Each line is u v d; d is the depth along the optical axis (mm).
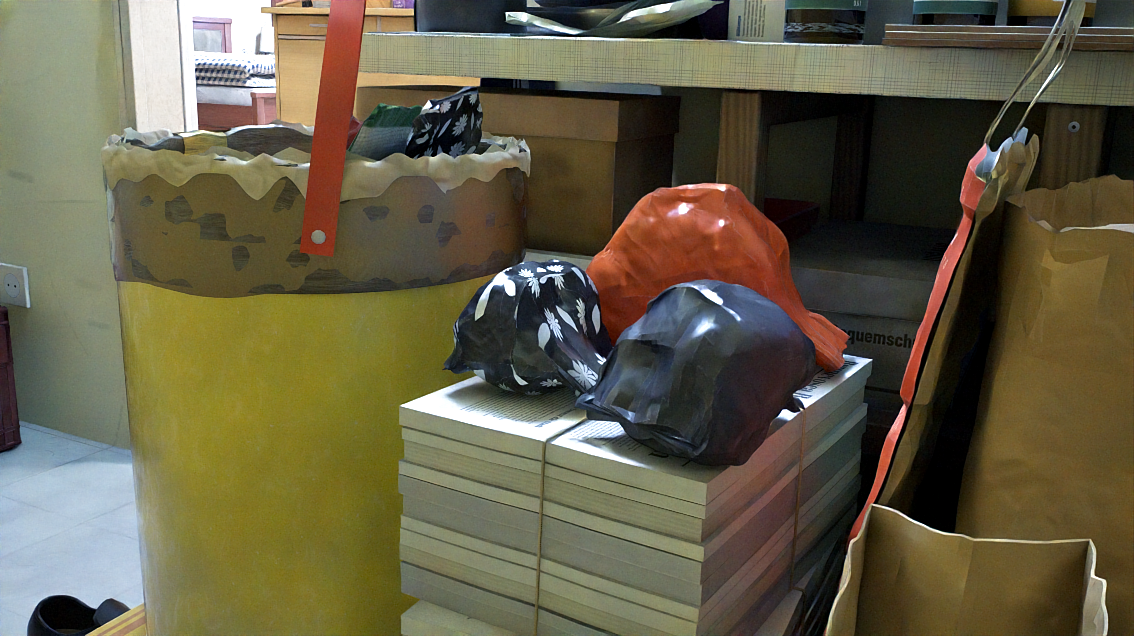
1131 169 1217
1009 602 469
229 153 715
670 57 914
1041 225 506
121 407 2123
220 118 6586
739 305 592
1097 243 482
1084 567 467
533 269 704
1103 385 493
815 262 999
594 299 729
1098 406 495
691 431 574
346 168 714
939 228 1224
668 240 742
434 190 751
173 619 827
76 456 2099
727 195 748
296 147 999
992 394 541
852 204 1294
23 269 2165
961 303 590
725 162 926
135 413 815
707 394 569
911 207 1338
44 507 1869
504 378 679
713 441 566
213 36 8694
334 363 746
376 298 747
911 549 478
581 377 667
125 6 1880
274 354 739
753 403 579
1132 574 498
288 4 3925
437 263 764
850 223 1244
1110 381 491
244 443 758
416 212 746
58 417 2223
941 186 1316
